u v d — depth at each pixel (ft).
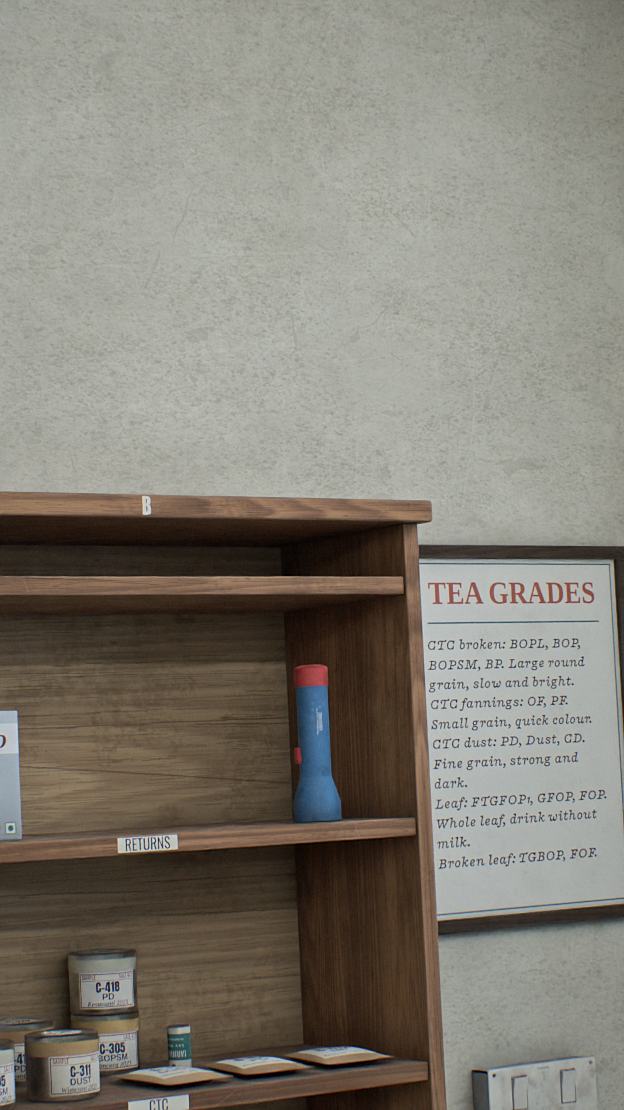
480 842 9.961
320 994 9.309
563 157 10.587
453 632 9.995
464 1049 9.845
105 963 8.695
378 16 10.136
